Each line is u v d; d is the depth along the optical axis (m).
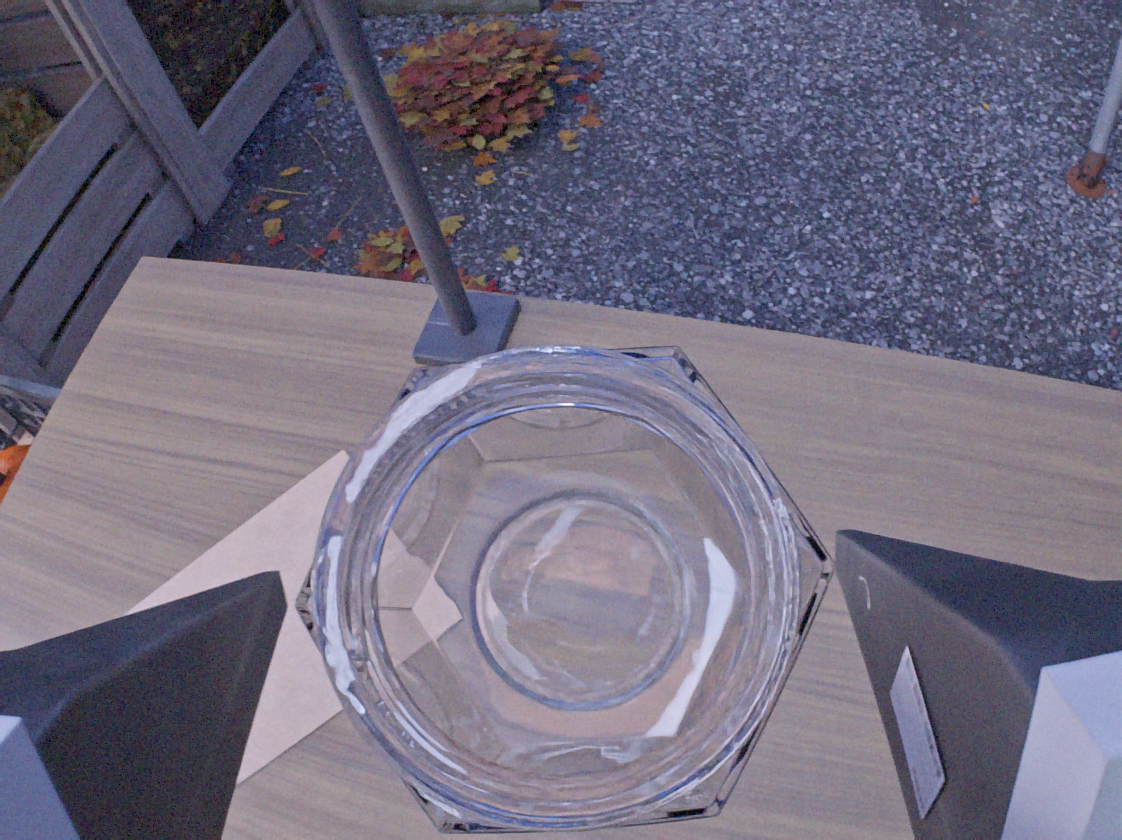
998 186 1.730
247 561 0.543
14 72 2.058
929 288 1.615
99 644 0.084
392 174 0.471
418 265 1.859
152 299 0.695
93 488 0.601
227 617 0.103
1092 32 1.980
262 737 0.480
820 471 0.514
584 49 2.177
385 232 1.923
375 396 0.598
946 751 0.075
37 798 0.060
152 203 1.910
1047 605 0.070
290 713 0.485
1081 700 0.051
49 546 0.581
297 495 0.565
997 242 1.649
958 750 0.071
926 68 1.958
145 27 2.188
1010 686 0.061
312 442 0.587
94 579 0.560
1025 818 0.056
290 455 0.585
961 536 0.476
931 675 0.079
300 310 0.654
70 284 1.713
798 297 1.653
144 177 1.863
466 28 2.127
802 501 0.506
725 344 0.572
